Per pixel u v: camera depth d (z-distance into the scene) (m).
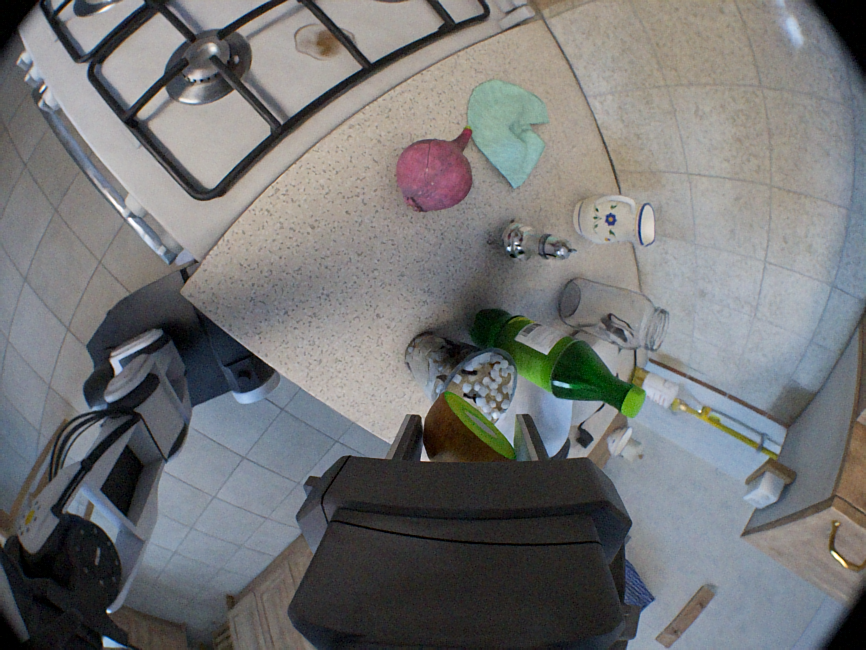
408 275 0.328
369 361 0.337
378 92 0.277
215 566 1.240
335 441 1.403
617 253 0.534
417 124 0.273
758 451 0.493
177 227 0.226
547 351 0.275
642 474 1.100
